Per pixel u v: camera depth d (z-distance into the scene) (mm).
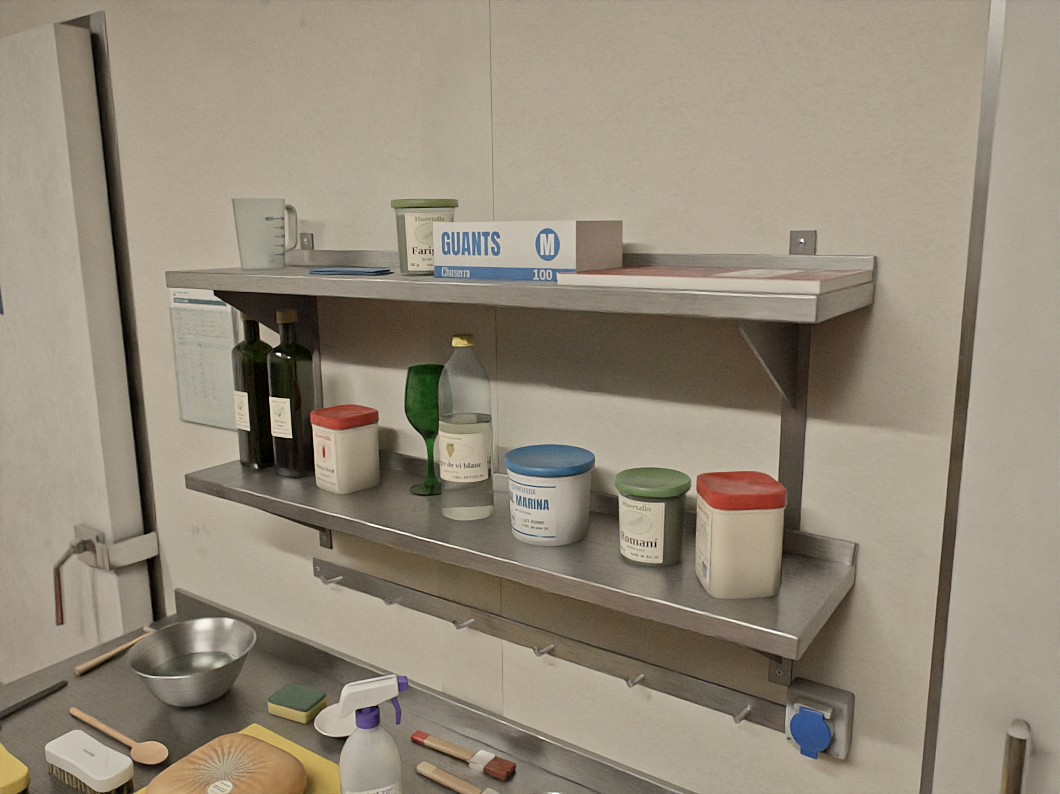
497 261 1097
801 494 1098
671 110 1115
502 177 1288
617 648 1313
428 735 1504
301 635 1777
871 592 1071
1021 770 860
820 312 823
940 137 940
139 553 2001
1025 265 834
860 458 1050
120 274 1934
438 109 1334
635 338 1203
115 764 1363
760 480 1001
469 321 1371
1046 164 810
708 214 1110
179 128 1724
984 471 886
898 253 985
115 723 1571
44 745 1506
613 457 1258
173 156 1751
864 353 1026
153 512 2027
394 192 1418
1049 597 871
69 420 1999
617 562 1083
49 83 1800
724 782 1242
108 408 1938
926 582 1030
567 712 1393
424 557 1525
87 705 1632
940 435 993
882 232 992
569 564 1078
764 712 1179
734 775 1231
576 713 1382
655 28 1109
